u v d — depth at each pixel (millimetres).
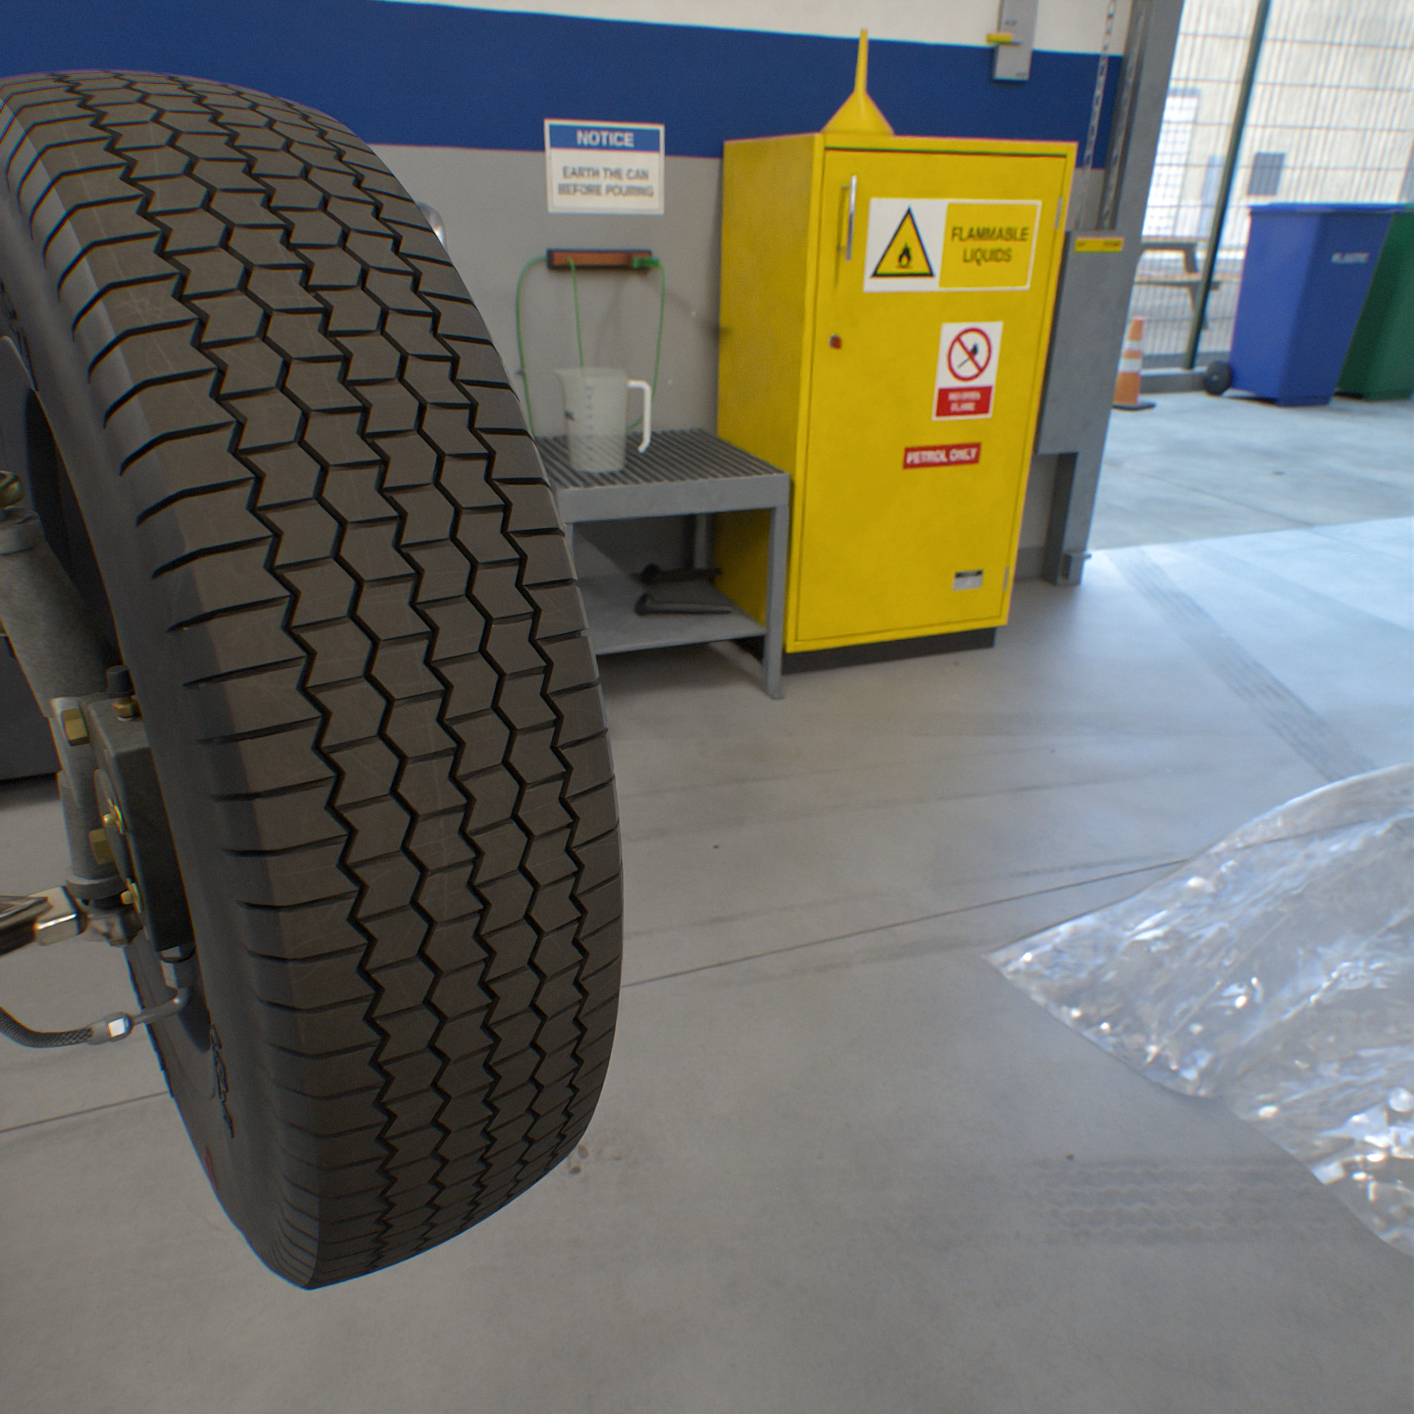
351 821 336
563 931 389
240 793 336
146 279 341
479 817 357
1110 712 2455
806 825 1984
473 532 358
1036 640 2854
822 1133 1330
